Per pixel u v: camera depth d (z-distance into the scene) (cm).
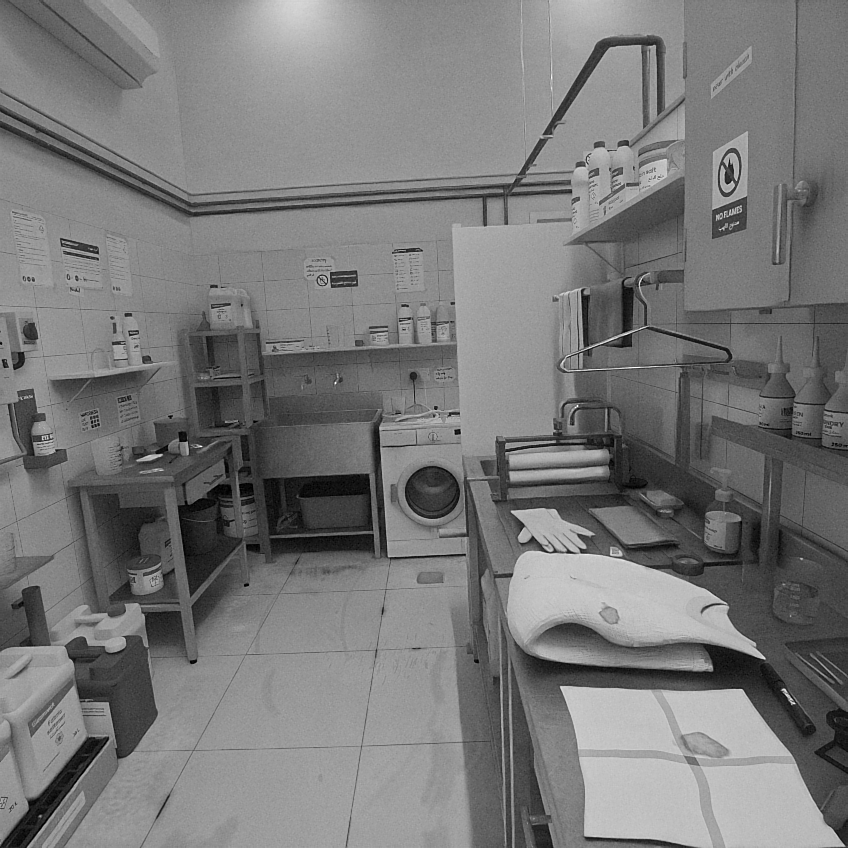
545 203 375.3
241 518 319.6
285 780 180.4
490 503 167.8
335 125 368.7
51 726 167.6
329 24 358.4
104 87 278.6
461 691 221.3
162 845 157.6
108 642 197.5
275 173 374.1
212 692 228.2
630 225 169.9
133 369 259.6
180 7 357.5
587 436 167.0
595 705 76.7
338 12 357.2
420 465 336.5
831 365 99.5
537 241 217.6
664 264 168.4
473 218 377.4
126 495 255.6
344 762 187.1
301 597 308.5
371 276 384.5
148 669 209.8
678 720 72.8
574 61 360.4
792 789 60.4
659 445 179.8
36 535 216.7
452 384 395.9
